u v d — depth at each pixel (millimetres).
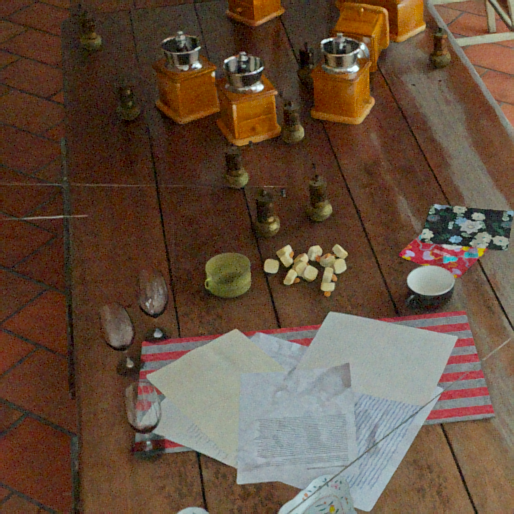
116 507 2049
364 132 3089
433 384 2288
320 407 2238
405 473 2110
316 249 2614
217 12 3694
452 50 3475
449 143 3041
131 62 3418
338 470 2115
